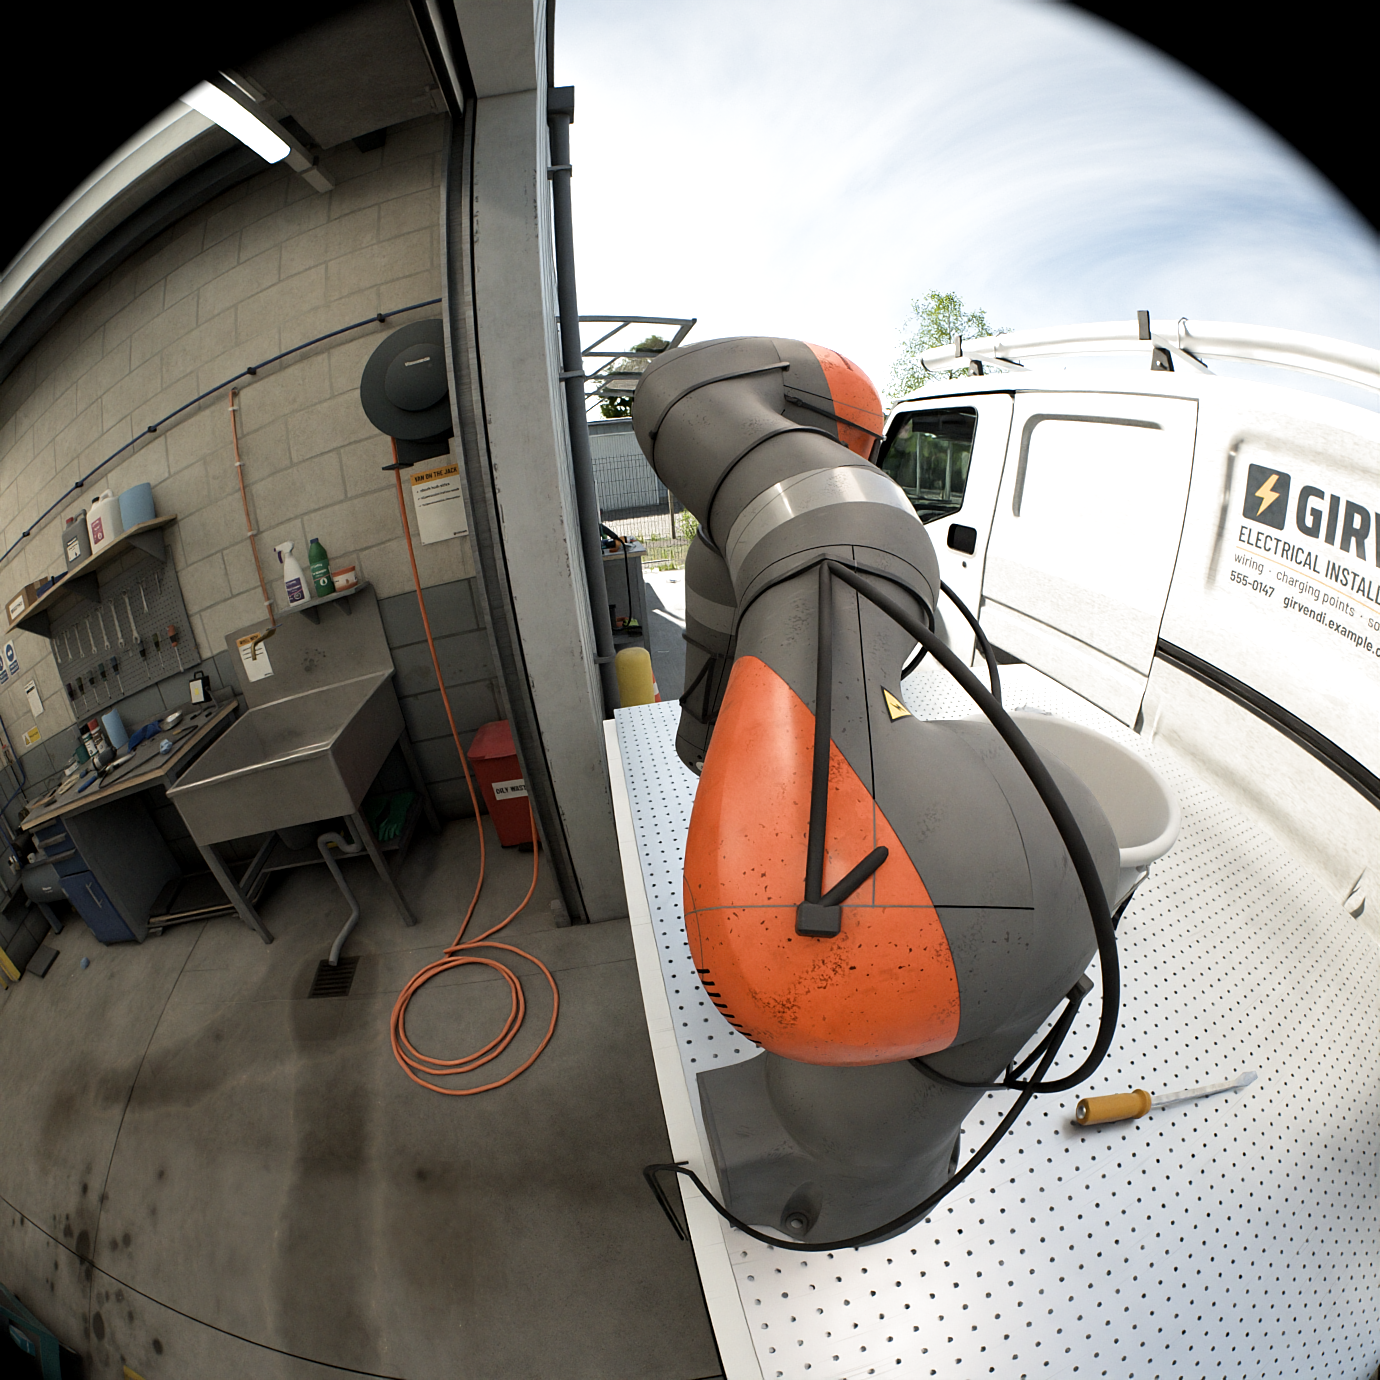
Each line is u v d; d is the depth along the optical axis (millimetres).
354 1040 1478
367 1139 1192
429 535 1788
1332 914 553
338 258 979
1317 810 682
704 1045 588
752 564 297
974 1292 321
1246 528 734
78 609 1286
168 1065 1244
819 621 229
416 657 2051
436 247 1098
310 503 1564
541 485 1121
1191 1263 257
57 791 1372
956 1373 256
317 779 1490
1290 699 722
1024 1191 394
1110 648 1287
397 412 1145
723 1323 333
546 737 1496
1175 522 939
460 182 594
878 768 210
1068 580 1382
